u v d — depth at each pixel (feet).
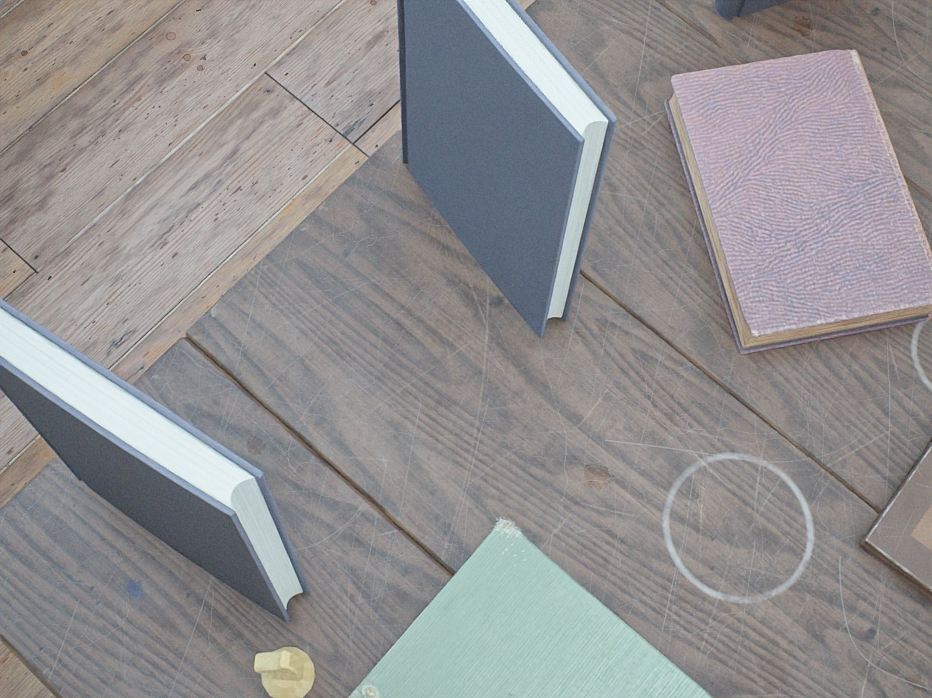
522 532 2.533
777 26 3.012
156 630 2.434
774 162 2.759
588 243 2.779
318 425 2.599
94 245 5.407
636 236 2.790
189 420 2.592
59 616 2.436
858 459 2.618
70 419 1.832
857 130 2.798
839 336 2.716
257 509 1.905
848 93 2.833
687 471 2.594
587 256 2.767
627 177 2.844
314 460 2.572
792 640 2.475
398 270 2.736
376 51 5.827
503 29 2.065
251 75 5.752
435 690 2.333
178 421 1.785
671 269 2.763
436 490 2.558
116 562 2.479
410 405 2.623
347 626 2.451
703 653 2.459
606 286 2.742
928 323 2.740
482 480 2.570
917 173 2.878
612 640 2.388
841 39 3.006
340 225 2.771
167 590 2.463
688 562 2.524
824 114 2.810
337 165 5.597
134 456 1.765
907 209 2.735
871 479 2.603
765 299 2.636
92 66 5.736
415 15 2.274
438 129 2.496
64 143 5.585
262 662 2.272
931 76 2.977
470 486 2.564
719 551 2.535
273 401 2.615
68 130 5.609
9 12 5.829
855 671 2.458
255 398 2.626
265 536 2.041
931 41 3.014
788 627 2.484
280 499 2.539
